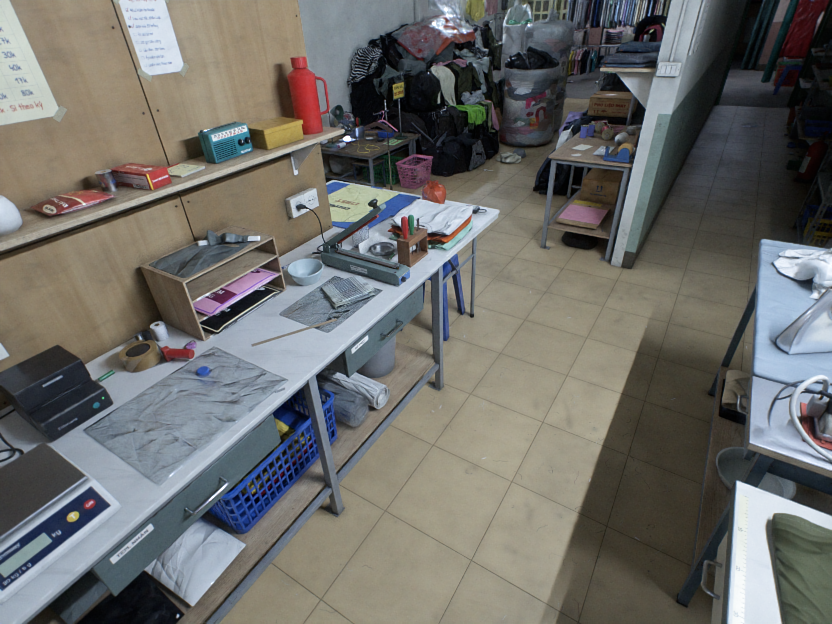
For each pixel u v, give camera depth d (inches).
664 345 109.32
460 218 94.12
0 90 47.93
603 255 147.59
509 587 66.18
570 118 188.35
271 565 70.13
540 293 130.41
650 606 63.61
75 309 59.22
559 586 66.06
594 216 150.29
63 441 50.59
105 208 51.06
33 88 50.03
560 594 65.20
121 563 43.53
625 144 126.53
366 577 68.08
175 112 63.08
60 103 52.31
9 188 50.56
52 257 55.58
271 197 80.76
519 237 161.08
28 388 49.38
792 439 45.15
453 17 267.55
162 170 56.22
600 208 155.73
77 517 40.62
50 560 38.43
